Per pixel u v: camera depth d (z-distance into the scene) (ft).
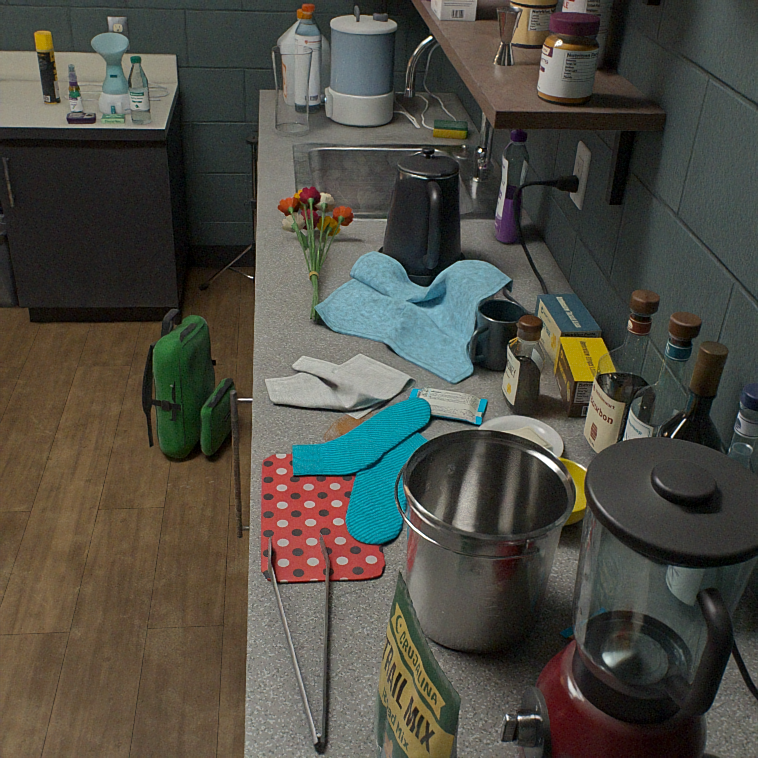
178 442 8.980
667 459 2.521
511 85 4.872
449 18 6.131
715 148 4.087
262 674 3.351
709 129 4.140
